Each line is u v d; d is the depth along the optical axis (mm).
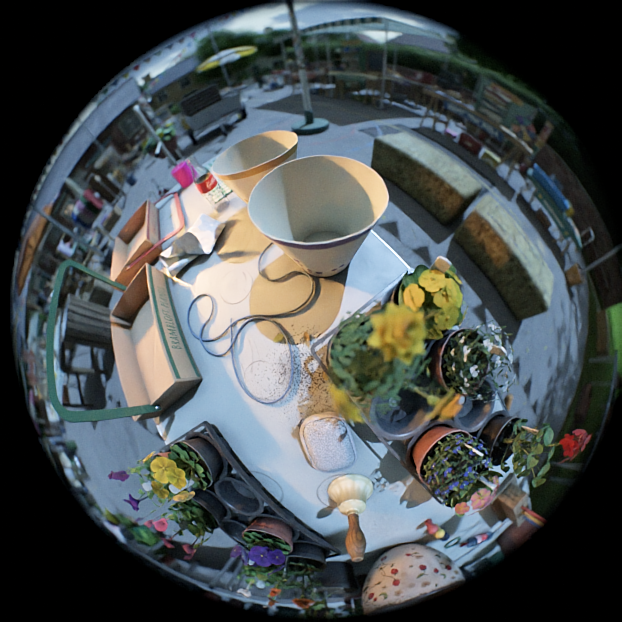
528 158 1043
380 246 323
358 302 299
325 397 265
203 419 266
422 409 218
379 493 206
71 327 502
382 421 232
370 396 151
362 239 192
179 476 115
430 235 1095
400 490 203
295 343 291
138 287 306
